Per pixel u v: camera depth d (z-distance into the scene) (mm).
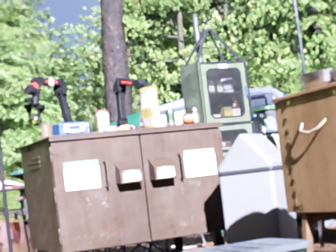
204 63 5811
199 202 5171
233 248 3157
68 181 4807
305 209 3400
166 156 5107
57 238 4825
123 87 5773
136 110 26298
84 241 4807
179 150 5151
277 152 4894
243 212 4725
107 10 17463
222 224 5225
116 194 4931
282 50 23415
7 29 18138
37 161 5093
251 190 4700
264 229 4657
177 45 26656
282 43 23927
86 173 4862
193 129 5242
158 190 5056
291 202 3500
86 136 4870
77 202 4816
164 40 28321
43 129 5324
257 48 25546
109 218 4893
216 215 5214
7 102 17887
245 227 4718
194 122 5335
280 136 3544
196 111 5342
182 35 24852
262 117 6187
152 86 5191
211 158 5244
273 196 4633
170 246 6896
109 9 17452
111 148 4951
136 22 17229
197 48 6184
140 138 5045
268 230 4644
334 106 3150
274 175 4655
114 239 4891
